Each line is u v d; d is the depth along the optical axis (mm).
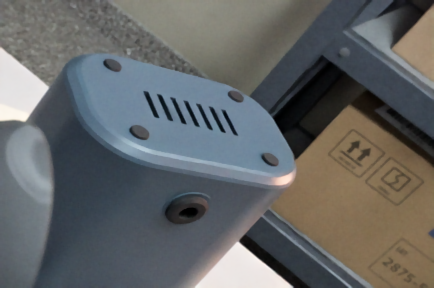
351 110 1491
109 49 2102
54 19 2077
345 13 1401
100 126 245
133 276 286
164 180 253
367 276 1593
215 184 262
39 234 104
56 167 254
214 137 272
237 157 269
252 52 1993
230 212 275
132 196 255
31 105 458
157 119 262
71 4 2152
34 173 108
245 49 1998
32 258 104
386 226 1542
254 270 445
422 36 1428
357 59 1421
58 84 262
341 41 1423
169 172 251
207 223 276
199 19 2026
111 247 270
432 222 1504
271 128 297
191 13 2030
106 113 250
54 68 1903
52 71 1889
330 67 1909
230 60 2024
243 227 286
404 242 1539
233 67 2026
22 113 446
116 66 273
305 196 1586
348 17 1401
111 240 268
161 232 272
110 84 264
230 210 275
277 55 1968
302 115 1936
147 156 246
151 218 265
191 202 261
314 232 1605
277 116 1971
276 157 283
